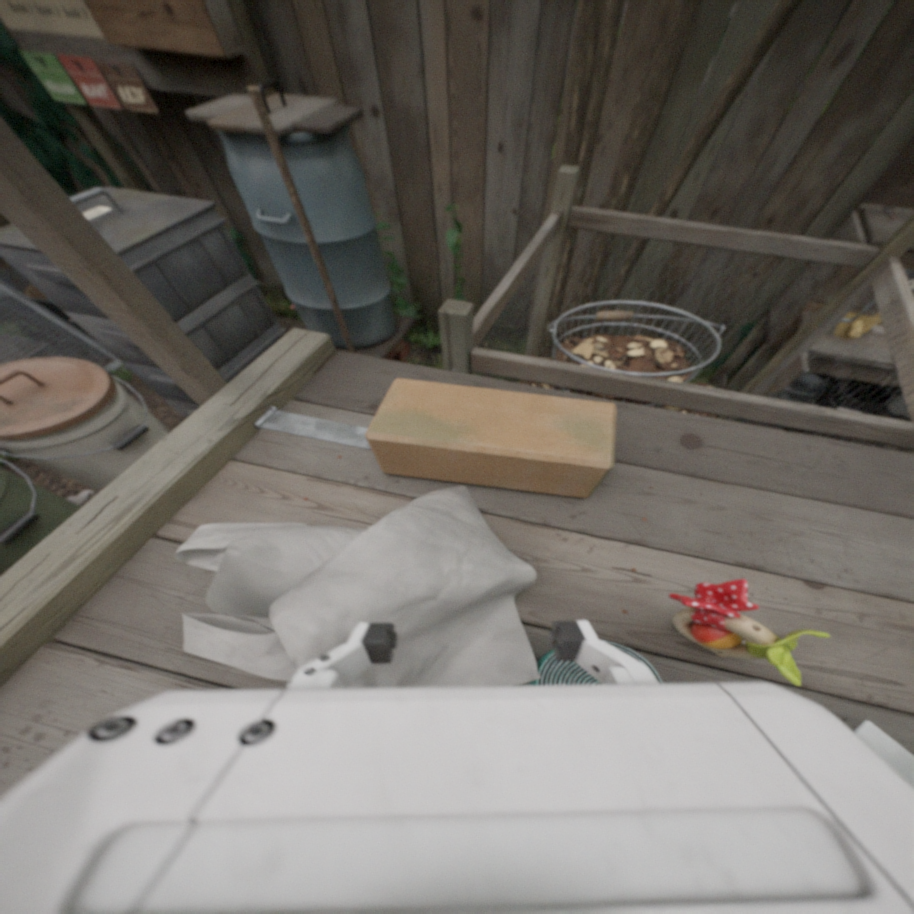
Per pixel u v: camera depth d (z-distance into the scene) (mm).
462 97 1175
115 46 1138
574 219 829
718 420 419
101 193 699
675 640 289
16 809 62
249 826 65
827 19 905
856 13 889
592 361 832
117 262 272
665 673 276
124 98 1240
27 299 1589
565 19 993
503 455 296
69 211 240
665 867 59
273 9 1094
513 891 56
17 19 1132
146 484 319
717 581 317
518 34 1035
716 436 405
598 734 81
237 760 75
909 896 54
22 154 215
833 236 1207
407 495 355
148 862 59
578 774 72
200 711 87
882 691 275
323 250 1046
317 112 869
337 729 82
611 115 1134
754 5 910
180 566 307
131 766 73
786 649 219
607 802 67
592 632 131
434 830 64
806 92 1012
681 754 76
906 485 379
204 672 266
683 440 400
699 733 81
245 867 59
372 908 54
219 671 267
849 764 74
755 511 355
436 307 1893
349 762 74
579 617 296
